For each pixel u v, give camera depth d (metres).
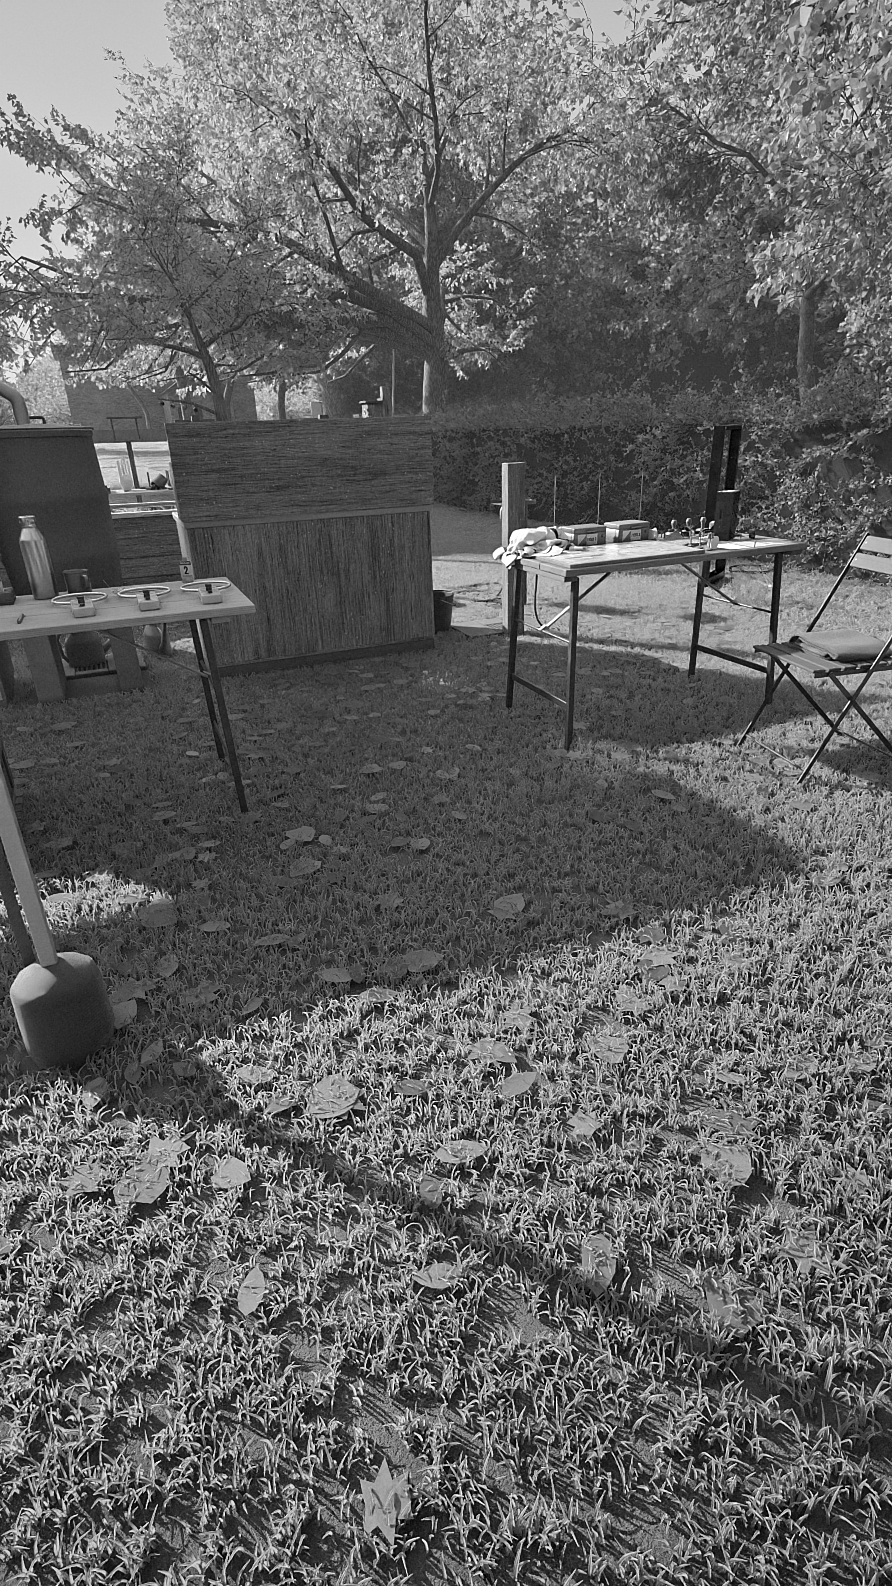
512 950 2.081
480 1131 1.540
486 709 3.784
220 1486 1.059
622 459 8.912
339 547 4.426
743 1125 1.531
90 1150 1.515
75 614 2.471
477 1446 1.088
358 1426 1.100
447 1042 1.788
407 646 4.816
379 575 4.577
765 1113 1.581
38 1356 1.215
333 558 4.436
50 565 2.764
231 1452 1.081
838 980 1.922
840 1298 1.253
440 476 13.640
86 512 3.918
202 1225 1.391
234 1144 1.532
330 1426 1.093
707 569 6.244
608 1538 0.998
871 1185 1.417
